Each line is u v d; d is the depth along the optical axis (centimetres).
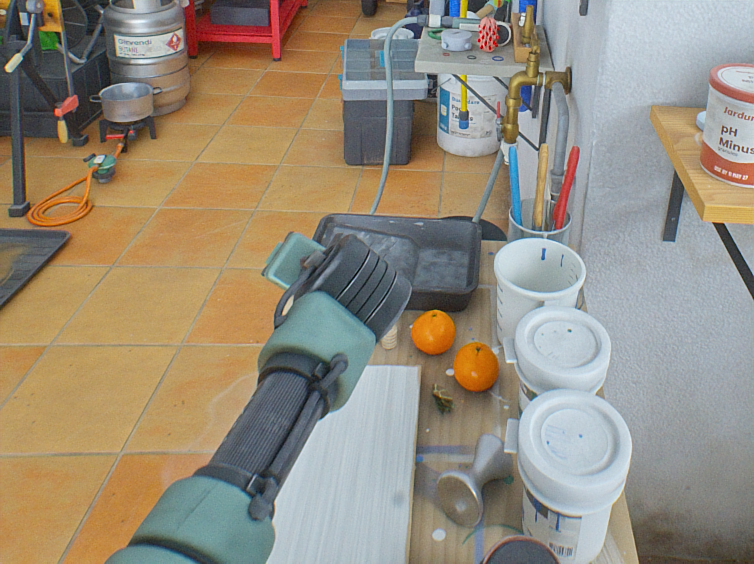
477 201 275.3
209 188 271.5
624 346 137.2
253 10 395.3
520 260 107.1
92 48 322.1
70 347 197.1
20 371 189.3
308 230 250.8
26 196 260.1
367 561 73.0
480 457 81.6
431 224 121.2
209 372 191.3
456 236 121.7
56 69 298.6
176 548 39.7
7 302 210.6
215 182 275.5
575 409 78.6
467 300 107.8
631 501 150.6
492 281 115.6
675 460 147.1
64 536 151.9
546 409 78.3
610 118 120.9
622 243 129.4
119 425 175.7
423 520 78.8
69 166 280.0
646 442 145.3
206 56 391.5
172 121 319.2
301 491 79.2
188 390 185.8
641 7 114.3
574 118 140.8
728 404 142.6
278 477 44.5
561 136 133.0
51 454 168.5
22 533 152.3
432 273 115.9
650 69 118.1
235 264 231.7
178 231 246.0
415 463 84.8
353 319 55.1
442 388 92.7
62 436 172.6
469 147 305.4
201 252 236.3
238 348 199.4
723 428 144.7
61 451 169.1
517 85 147.0
